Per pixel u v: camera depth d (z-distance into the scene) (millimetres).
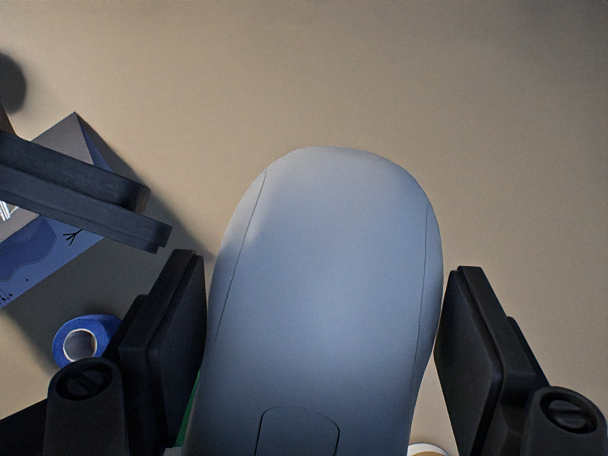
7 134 104
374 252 114
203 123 489
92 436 76
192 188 480
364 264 113
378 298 112
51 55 502
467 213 471
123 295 466
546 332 454
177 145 486
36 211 98
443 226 470
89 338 457
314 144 484
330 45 499
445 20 500
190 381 120
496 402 94
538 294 459
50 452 74
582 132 481
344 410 109
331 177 124
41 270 470
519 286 461
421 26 500
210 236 473
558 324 455
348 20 502
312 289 112
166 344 98
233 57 499
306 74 495
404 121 486
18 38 506
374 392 111
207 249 471
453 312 120
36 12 510
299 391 109
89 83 497
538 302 458
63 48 503
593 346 451
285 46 499
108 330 416
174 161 484
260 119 489
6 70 501
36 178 98
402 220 119
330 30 501
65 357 409
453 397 115
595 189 473
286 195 121
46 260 472
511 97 487
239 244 121
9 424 84
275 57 498
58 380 87
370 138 484
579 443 79
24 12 510
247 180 480
